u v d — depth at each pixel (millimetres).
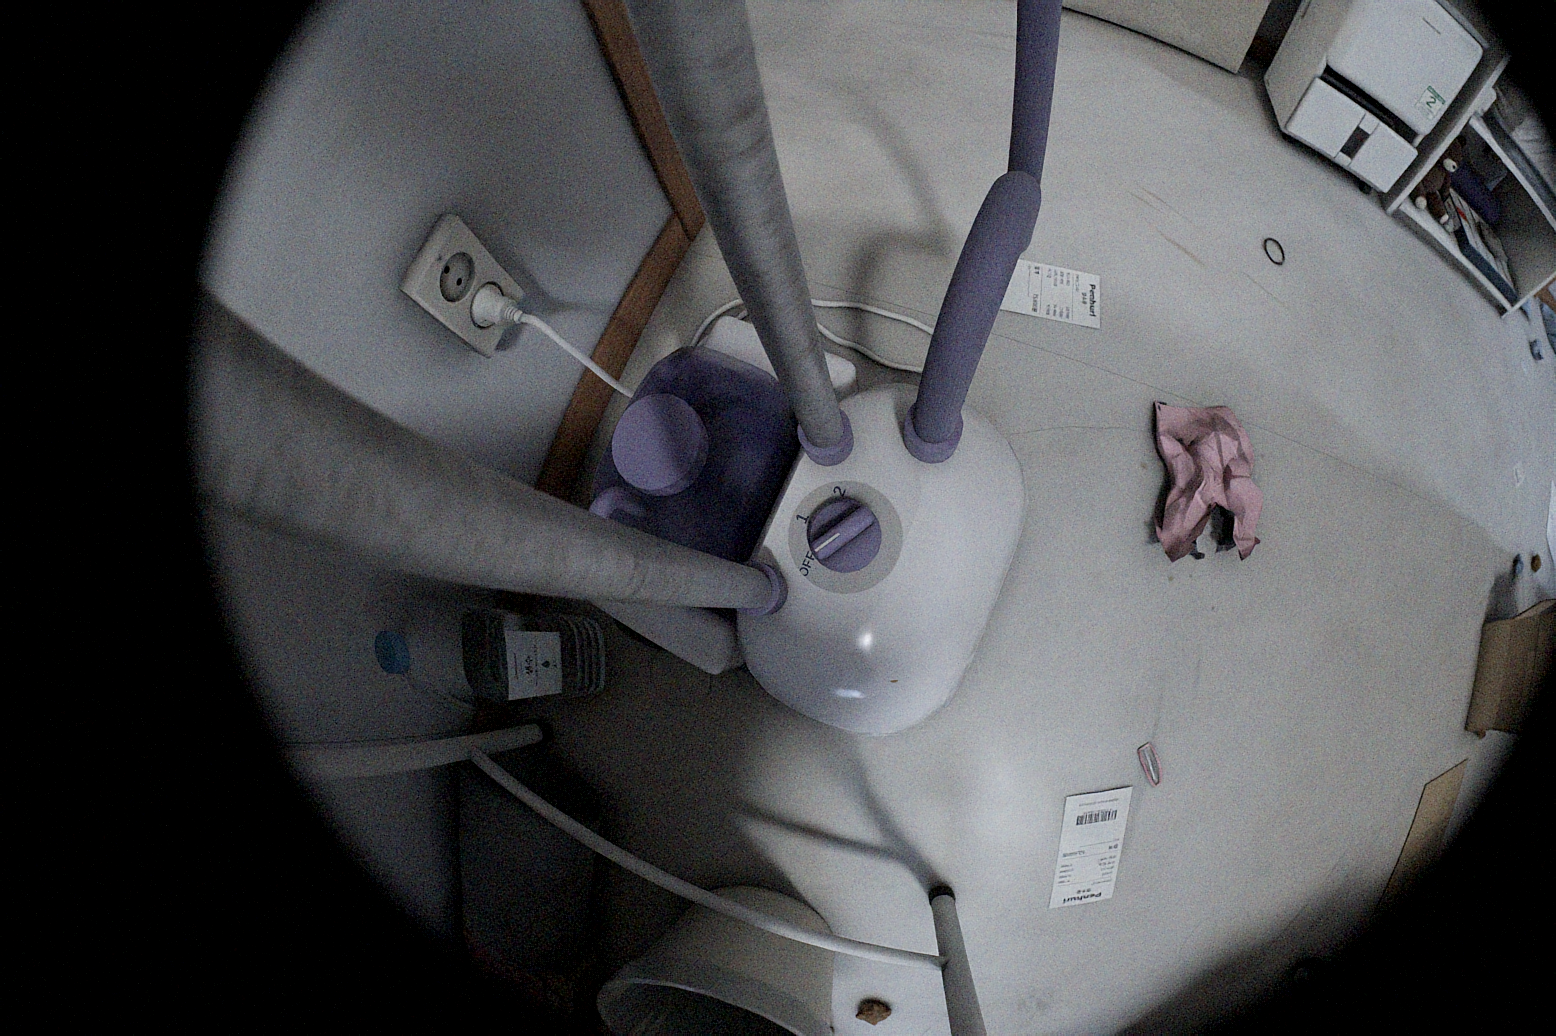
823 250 695
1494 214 681
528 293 438
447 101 252
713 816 459
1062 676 520
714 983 209
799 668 334
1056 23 262
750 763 486
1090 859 435
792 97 807
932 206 721
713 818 458
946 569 361
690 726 498
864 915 414
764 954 284
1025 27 269
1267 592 540
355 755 174
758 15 917
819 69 835
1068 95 818
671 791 467
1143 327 660
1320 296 689
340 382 234
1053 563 563
